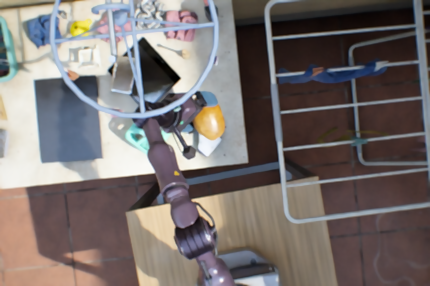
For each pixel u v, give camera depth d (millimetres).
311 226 1605
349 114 2405
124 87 1597
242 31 2394
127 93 1611
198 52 1604
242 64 2400
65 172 1622
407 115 2403
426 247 2426
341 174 2416
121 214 2433
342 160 2414
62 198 2433
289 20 2391
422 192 2416
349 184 2418
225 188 2424
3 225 2440
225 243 1609
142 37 1598
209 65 1059
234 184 2423
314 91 2403
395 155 2411
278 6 2057
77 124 1606
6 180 1625
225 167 2420
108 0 822
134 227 1610
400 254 2429
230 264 1566
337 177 2417
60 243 2441
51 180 1624
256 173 2420
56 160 1611
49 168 1622
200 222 1113
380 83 2398
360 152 2389
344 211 2423
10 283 2450
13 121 1618
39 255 2444
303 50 2396
